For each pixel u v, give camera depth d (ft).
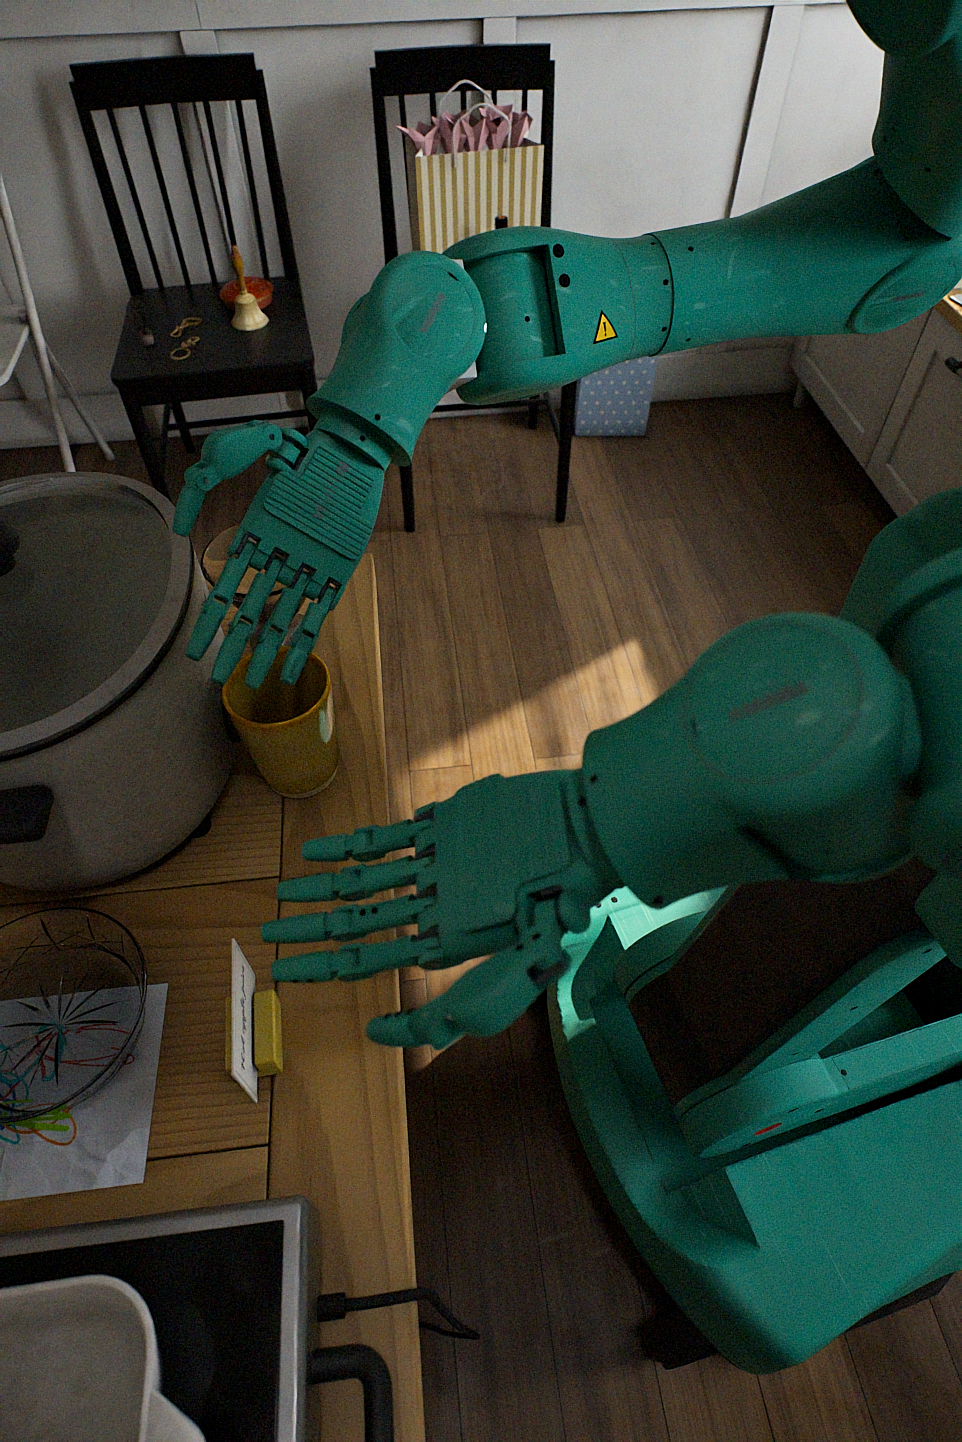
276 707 2.206
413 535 6.817
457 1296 3.530
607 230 6.854
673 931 2.768
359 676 2.496
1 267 6.556
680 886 1.050
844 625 0.893
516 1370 3.370
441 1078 4.096
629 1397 3.312
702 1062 2.548
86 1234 1.414
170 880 2.064
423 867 1.288
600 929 3.296
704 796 0.915
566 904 1.065
